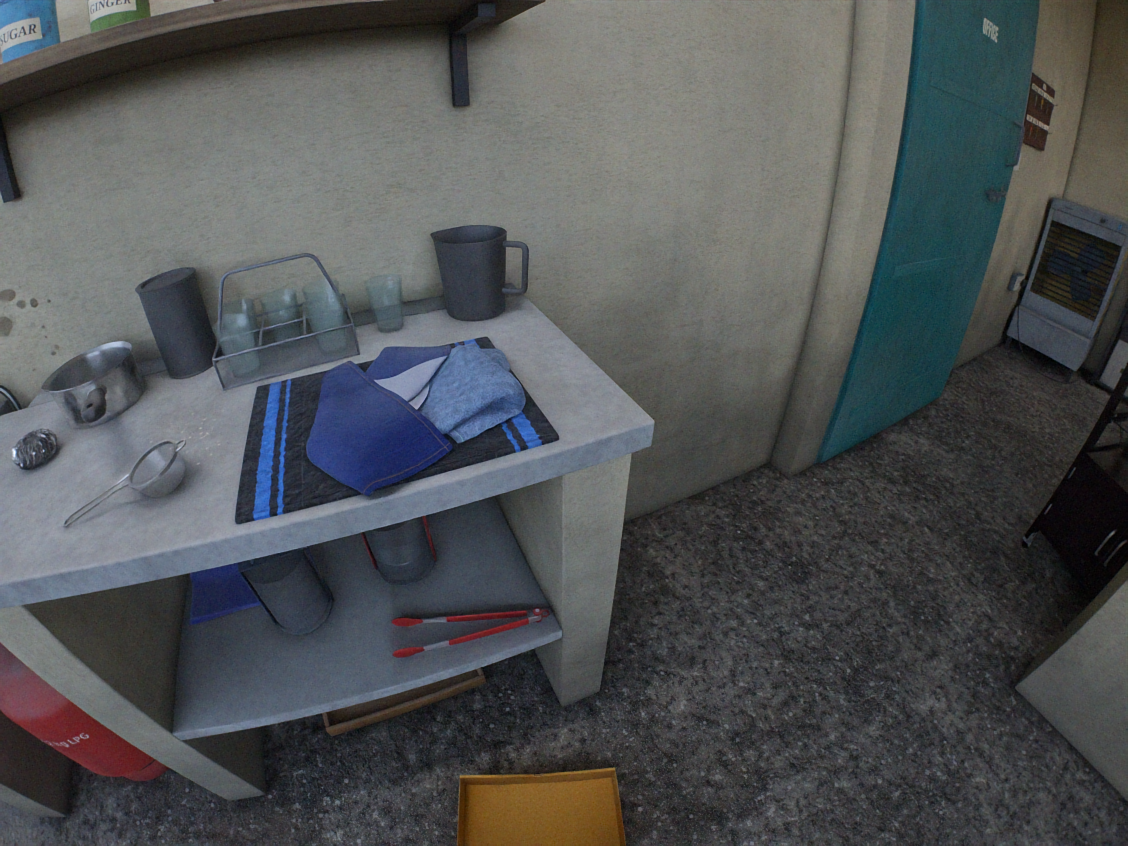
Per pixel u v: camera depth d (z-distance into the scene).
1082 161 1.936
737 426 1.500
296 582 0.713
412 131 0.738
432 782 0.827
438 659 0.736
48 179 0.507
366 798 0.781
